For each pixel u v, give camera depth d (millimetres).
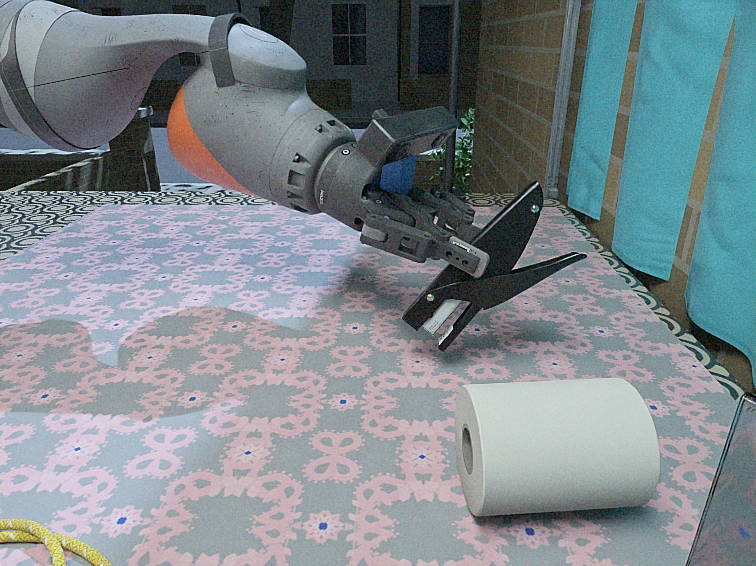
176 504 358
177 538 333
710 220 560
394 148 428
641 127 698
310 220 919
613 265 733
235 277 700
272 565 316
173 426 430
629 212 730
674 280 669
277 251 785
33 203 1026
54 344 547
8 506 357
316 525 342
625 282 680
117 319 595
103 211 973
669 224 668
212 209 982
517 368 503
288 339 554
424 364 510
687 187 638
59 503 359
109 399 463
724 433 419
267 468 387
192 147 538
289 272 714
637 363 510
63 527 341
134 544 329
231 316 601
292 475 381
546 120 1239
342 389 474
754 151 496
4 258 767
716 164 563
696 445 407
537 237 835
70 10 527
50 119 521
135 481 376
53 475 382
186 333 566
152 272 716
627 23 803
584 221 987
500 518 346
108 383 484
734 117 522
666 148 654
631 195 724
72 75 501
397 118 445
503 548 326
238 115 506
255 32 518
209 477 379
